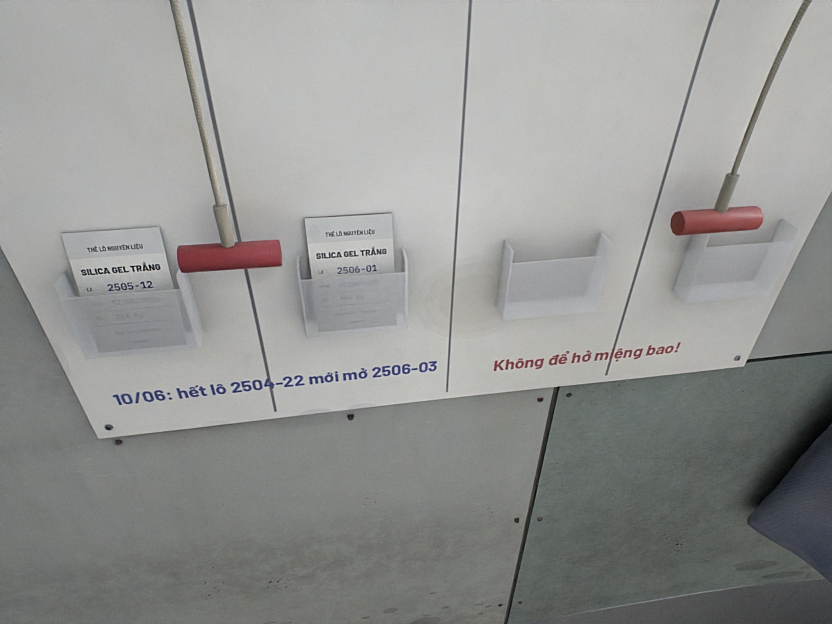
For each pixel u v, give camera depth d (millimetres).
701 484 980
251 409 682
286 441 743
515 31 473
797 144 585
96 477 724
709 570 1194
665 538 1076
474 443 811
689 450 910
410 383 701
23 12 414
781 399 868
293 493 810
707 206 613
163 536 820
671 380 798
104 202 502
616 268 644
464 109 505
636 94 523
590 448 864
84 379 614
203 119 426
